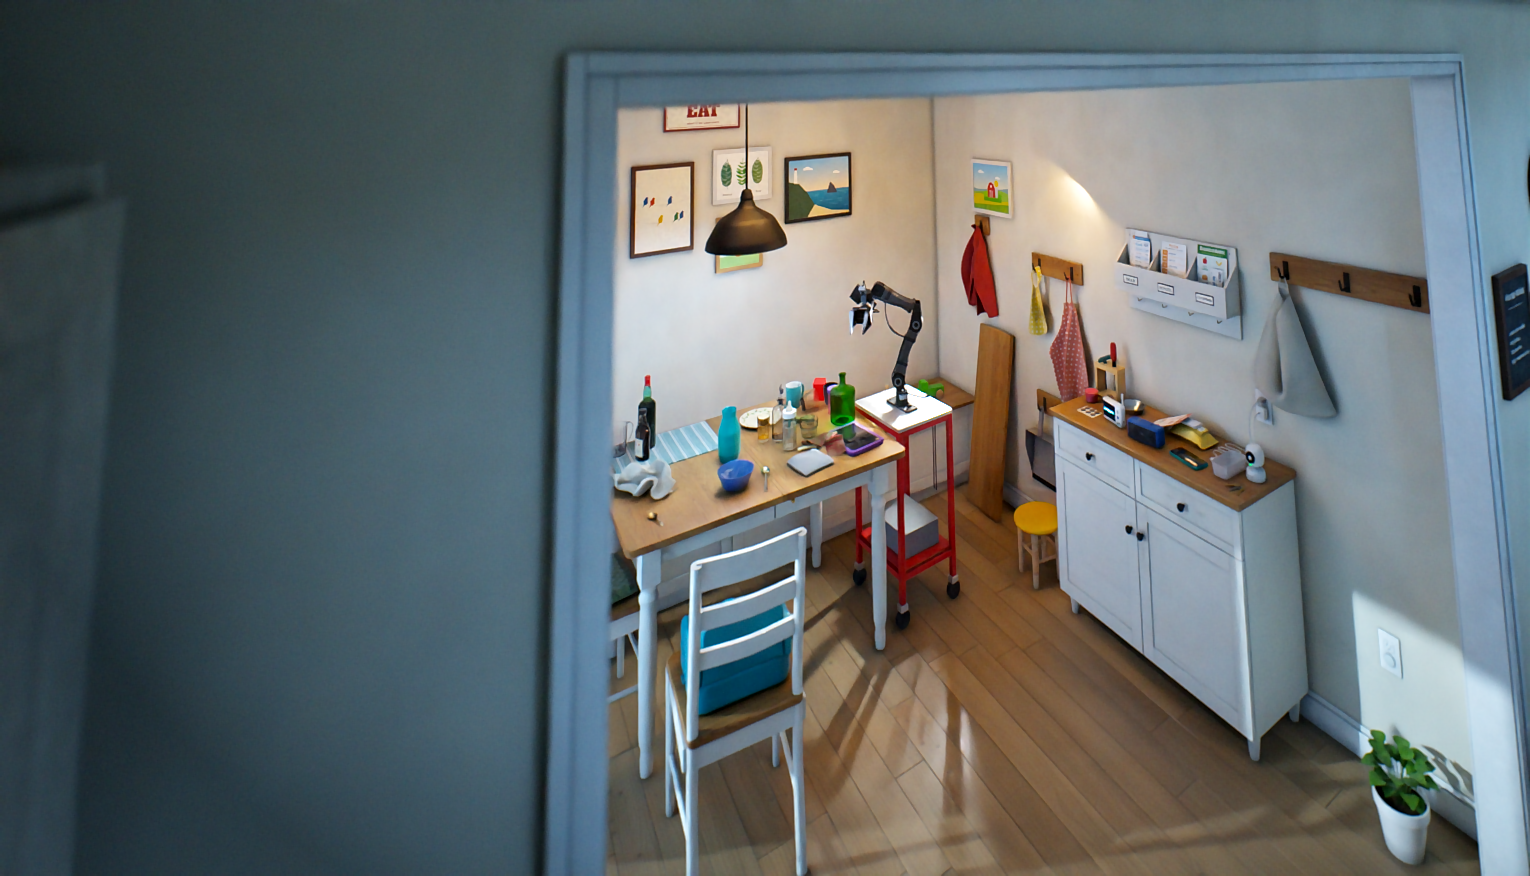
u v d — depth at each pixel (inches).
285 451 27.04
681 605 137.61
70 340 20.01
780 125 175.00
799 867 89.31
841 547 153.51
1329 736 105.78
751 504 112.08
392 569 28.45
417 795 28.22
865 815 96.53
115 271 22.02
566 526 31.38
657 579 105.41
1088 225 150.07
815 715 112.30
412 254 29.75
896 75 43.47
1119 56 54.53
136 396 25.05
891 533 137.20
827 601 137.36
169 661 24.89
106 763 23.89
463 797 29.01
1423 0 87.40
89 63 25.18
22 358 17.91
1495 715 84.18
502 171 31.83
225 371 26.34
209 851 24.99
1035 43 50.62
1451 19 91.57
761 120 172.41
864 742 107.36
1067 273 153.67
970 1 47.69
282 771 26.19
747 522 114.38
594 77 33.99
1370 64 77.49
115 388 24.79
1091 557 127.09
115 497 24.56
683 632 96.18
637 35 35.59
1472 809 91.21
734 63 37.60
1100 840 92.33
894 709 112.90
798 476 119.81
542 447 31.68
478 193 31.25
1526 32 106.50
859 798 98.88
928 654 123.66
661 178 157.58
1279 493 109.58
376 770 27.62
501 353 31.16
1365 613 102.82
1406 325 99.67
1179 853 90.46
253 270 27.02
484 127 31.60
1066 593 137.35
